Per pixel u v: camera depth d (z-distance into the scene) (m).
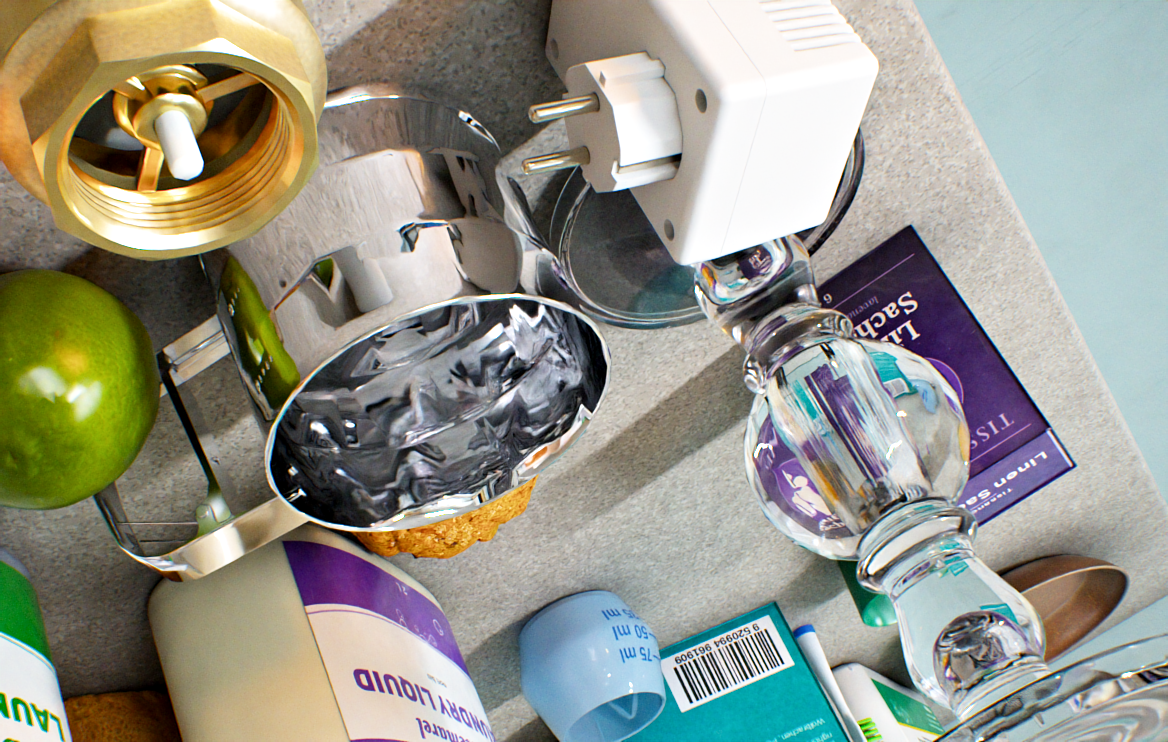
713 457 0.738
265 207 0.339
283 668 0.596
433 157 0.467
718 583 0.845
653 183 0.445
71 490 0.460
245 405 0.578
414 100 0.483
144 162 0.336
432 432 0.531
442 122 0.482
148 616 0.648
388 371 0.546
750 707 0.859
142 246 0.334
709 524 0.789
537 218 0.558
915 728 1.012
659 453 0.716
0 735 0.514
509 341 0.532
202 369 0.530
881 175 0.615
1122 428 0.887
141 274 0.506
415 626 0.674
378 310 0.430
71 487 0.458
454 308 0.551
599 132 0.425
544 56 0.498
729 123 0.405
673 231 0.448
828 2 0.430
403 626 0.661
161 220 0.338
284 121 0.331
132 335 0.466
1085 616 1.062
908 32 0.555
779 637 0.879
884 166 0.611
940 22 1.409
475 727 0.672
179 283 0.516
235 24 0.309
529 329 0.525
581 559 0.767
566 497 0.716
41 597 0.623
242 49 0.304
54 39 0.304
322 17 0.454
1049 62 1.344
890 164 0.611
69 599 0.632
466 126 0.490
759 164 0.424
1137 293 1.237
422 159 0.465
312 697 0.590
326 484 0.501
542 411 0.516
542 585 0.772
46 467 0.449
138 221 0.335
